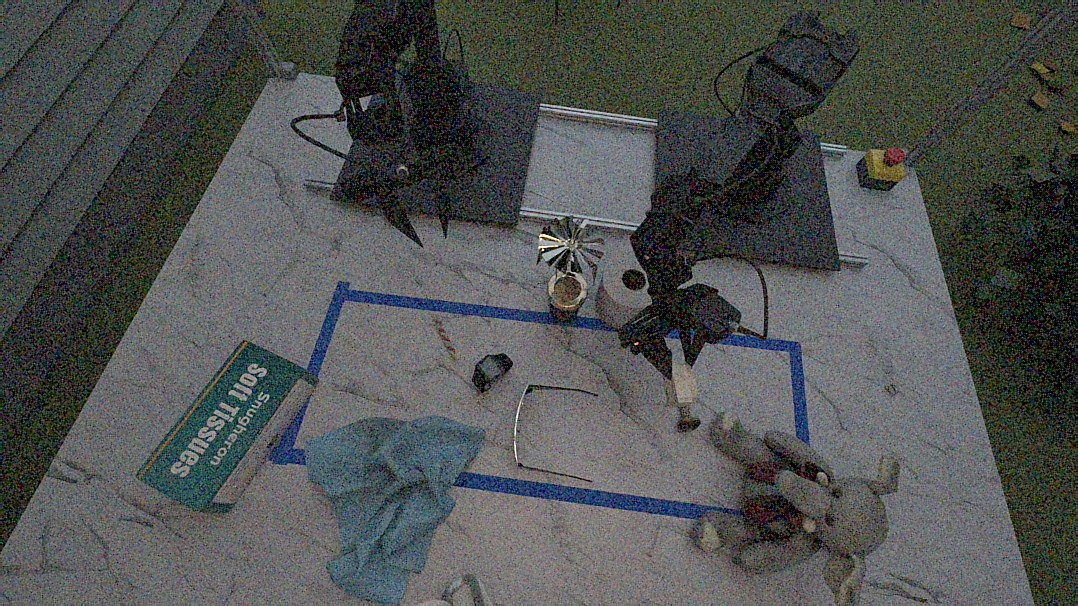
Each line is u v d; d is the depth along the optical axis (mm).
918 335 911
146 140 1731
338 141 1032
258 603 663
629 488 759
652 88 2230
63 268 1489
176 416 764
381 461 704
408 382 811
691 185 576
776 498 676
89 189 1537
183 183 1837
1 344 1343
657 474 771
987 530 764
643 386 834
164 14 1739
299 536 701
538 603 683
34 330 1426
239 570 678
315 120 1054
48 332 1467
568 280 848
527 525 726
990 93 913
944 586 725
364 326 850
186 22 1846
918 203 1056
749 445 758
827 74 589
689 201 581
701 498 759
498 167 994
